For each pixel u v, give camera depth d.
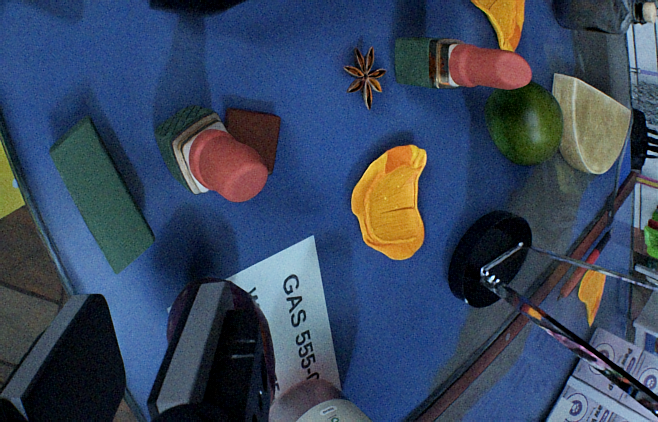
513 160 0.325
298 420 0.292
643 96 1.467
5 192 0.938
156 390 0.066
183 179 0.221
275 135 0.272
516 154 0.317
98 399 0.090
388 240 0.335
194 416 0.057
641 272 2.800
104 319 0.098
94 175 0.205
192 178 0.210
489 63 0.250
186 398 0.065
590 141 0.416
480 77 0.258
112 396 0.097
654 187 1.580
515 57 0.243
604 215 0.521
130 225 0.219
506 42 0.352
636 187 1.706
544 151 0.305
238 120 0.259
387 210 0.332
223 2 0.227
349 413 0.293
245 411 0.068
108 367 0.097
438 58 0.279
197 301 0.089
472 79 0.265
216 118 0.218
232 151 0.176
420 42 0.288
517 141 0.310
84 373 0.086
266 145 0.271
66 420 0.075
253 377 0.078
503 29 0.355
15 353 1.021
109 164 0.209
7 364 1.012
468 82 0.270
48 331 0.083
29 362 0.073
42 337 0.081
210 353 0.079
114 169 0.211
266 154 0.272
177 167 0.219
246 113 0.261
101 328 0.096
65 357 0.079
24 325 1.026
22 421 0.065
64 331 0.083
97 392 0.090
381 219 0.331
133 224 0.220
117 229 0.216
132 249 0.221
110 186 0.210
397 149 0.320
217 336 0.085
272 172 0.277
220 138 0.195
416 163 0.329
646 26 1.384
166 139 0.218
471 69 0.262
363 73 0.293
